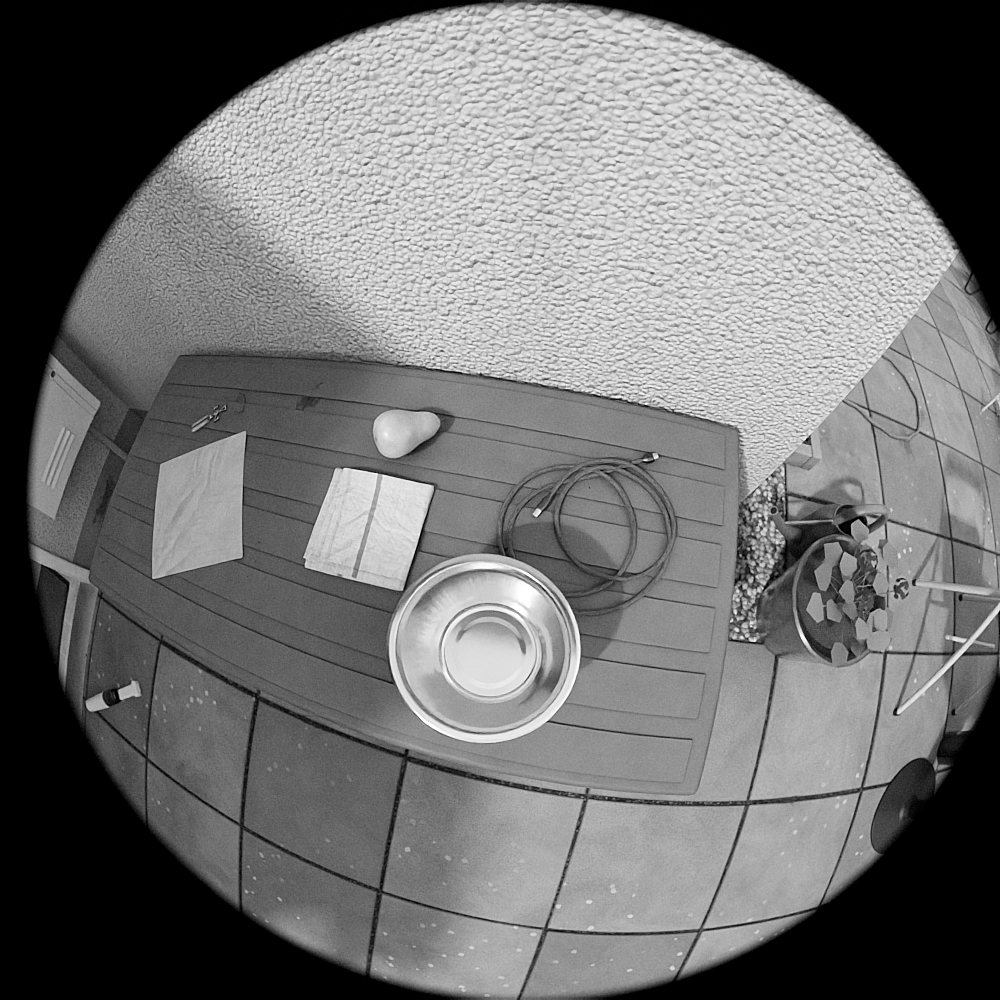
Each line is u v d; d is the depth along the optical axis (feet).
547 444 2.088
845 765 2.943
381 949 2.320
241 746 3.083
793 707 3.230
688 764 1.557
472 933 2.479
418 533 1.900
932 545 3.731
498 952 2.385
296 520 1.947
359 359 2.438
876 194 0.806
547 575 1.868
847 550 2.974
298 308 2.046
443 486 2.014
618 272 1.550
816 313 1.401
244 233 1.513
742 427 2.267
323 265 1.732
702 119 0.852
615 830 2.909
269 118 0.933
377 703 1.656
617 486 1.969
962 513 3.871
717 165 0.992
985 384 4.831
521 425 2.114
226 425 2.156
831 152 0.761
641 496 1.982
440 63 0.800
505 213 1.385
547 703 1.393
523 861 2.811
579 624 1.783
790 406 1.979
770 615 3.199
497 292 1.789
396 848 2.825
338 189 1.312
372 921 2.473
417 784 3.070
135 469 2.082
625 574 1.866
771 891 2.480
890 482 4.031
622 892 2.654
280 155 1.118
